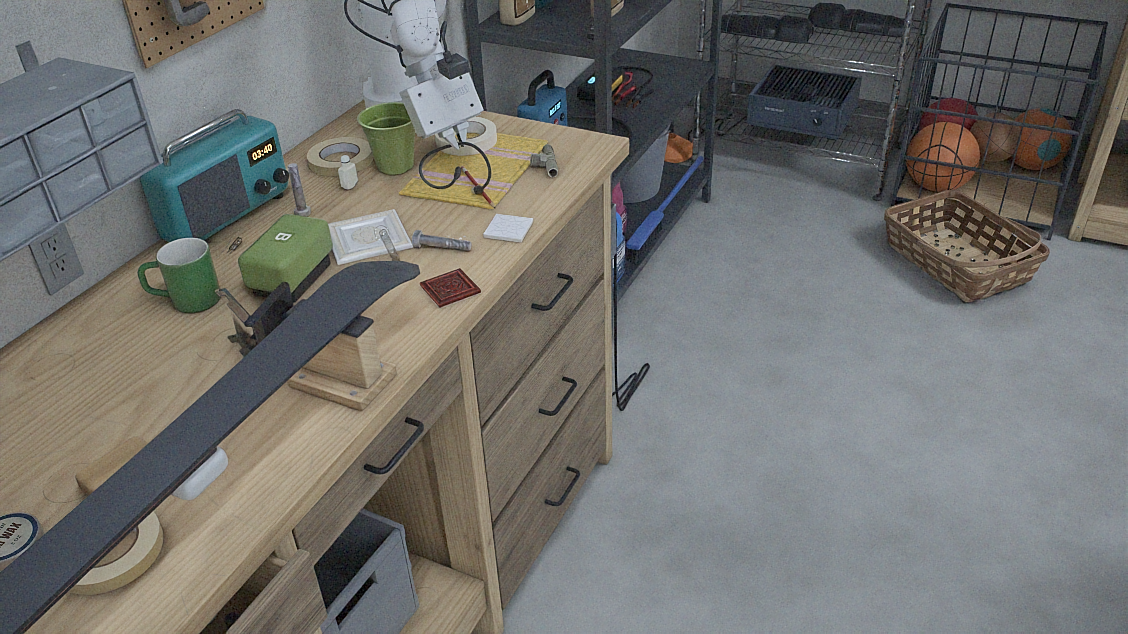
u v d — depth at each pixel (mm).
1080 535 2302
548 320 1956
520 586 2247
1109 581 2197
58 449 1359
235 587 1195
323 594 1985
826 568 2255
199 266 1559
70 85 1427
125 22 1614
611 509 2420
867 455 2532
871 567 2252
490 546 1967
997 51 3529
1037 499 2394
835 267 3206
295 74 2014
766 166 3755
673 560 2289
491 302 1638
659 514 2402
